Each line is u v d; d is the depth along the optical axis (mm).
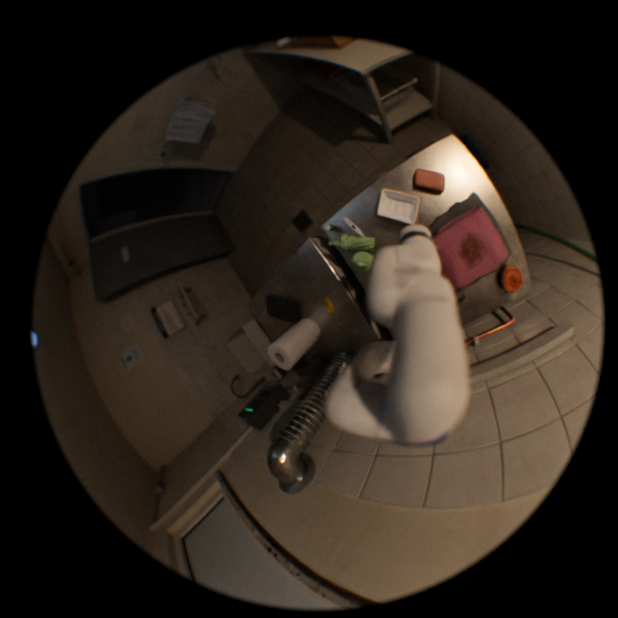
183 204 2382
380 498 209
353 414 182
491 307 358
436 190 296
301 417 469
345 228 508
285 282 743
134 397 900
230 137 930
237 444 719
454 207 280
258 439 701
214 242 1911
